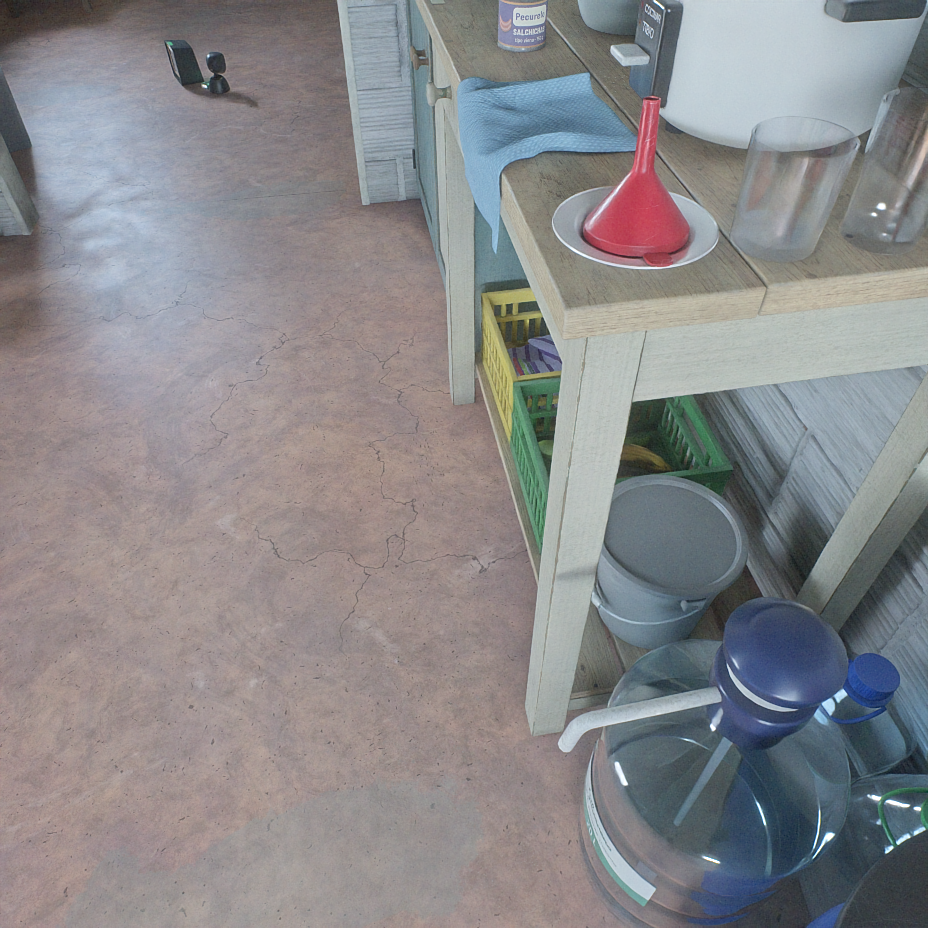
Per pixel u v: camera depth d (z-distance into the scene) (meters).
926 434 0.795
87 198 2.495
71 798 1.124
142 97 3.135
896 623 1.007
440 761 1.159
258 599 1.372
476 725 1.200
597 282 0.562
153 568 1.422
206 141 2.813
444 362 1.860
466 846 1.073
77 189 2.542
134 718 1.212
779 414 1.227
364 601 1.367
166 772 1.150
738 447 1.385
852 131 0.667
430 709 1.219
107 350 1.906
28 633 1.326
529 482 1.328
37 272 2.170
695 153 0.718
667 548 1.055
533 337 1.768
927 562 0.928
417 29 1.854
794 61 0.614
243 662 1.282
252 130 2.882
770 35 0.606
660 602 1.033
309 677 1.261
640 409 1.542
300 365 1.856
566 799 1.118
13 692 1.247
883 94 0.658
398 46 2.125
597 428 0.678
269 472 1.599
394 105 2.242
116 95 3.153
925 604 0.951
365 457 1.629
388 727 1.198
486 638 1.311
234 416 1.726
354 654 1.291
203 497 1.549
